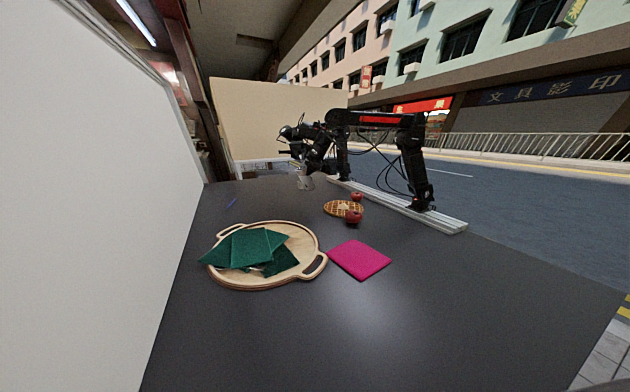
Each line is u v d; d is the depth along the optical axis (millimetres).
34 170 193
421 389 238
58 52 276
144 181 422
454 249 516
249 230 570
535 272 430
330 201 881
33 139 202
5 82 191
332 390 239
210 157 2888
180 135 936
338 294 379
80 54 327
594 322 318
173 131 819
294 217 722
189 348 287
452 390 237
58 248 194
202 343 294
